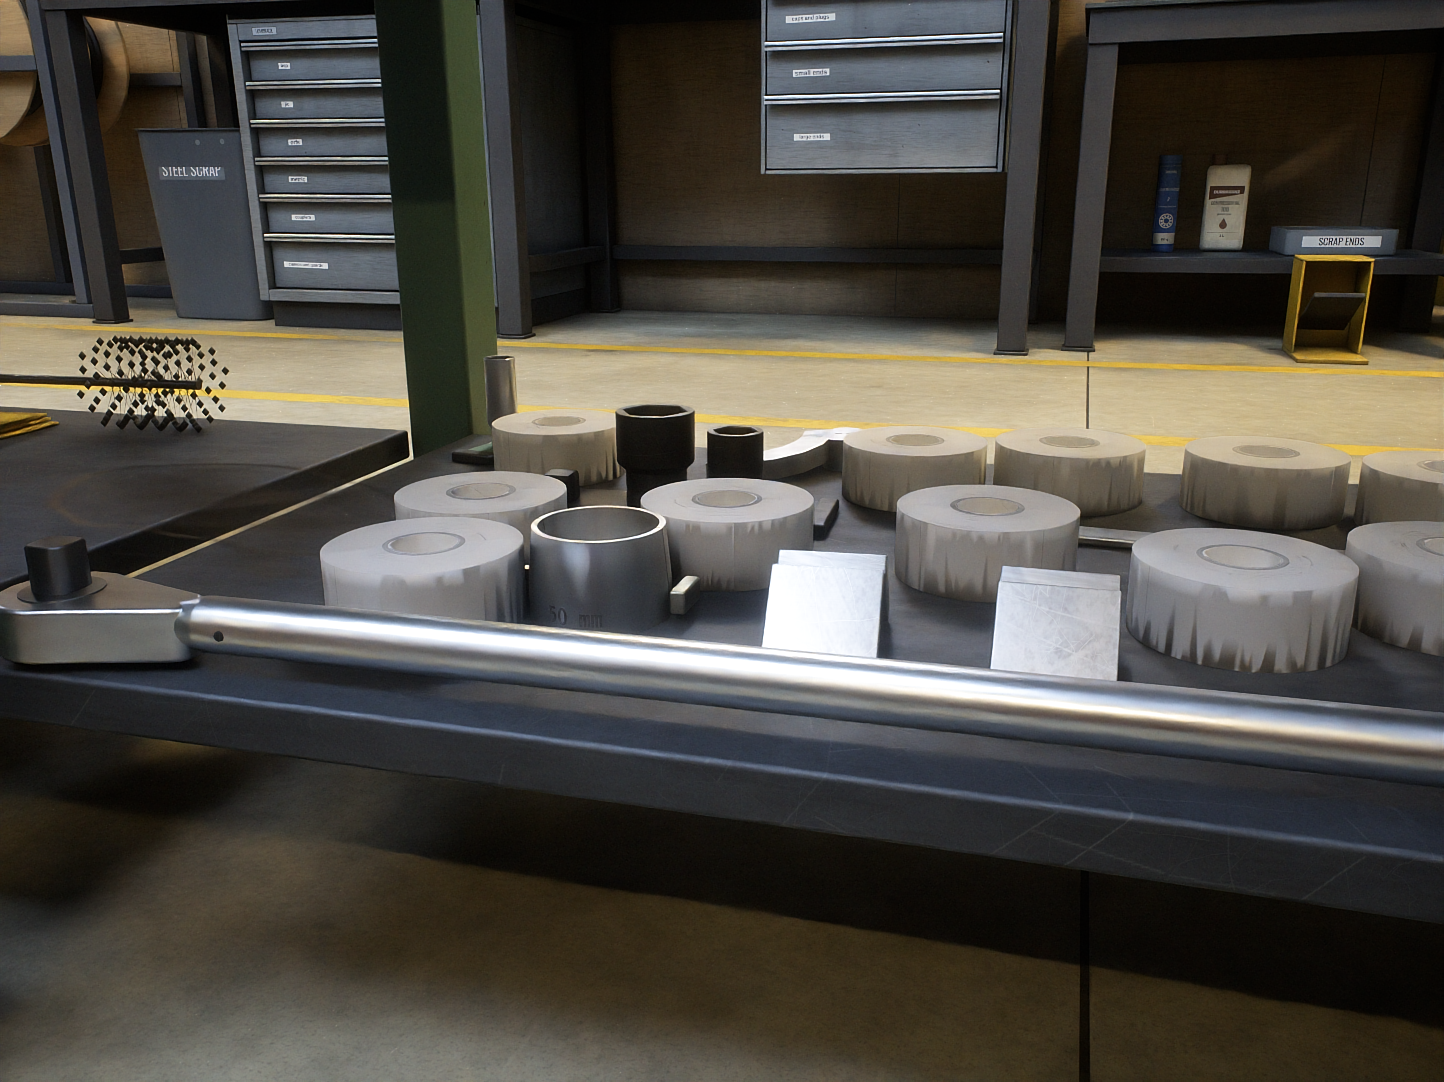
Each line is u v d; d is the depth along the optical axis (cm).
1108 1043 58.8
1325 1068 57.3
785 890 71.3
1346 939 66.7
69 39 325.1
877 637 51.5
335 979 63.8
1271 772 44.1
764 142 284.0
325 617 51.2
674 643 47.7
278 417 212.1
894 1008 61.2
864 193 349.1
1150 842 41.3
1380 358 269.6
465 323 100.5
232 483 86.4
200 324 345.1
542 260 323.4
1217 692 42.9
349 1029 60.1
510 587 57.8
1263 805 41.8
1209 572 54.1
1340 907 40.1
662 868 73.6
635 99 360.0
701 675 46.7
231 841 77.0
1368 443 186.6
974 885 71.7
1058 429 84.3
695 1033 59.5
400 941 66.8
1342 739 41.0
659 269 372.3
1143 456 78.2
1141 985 62.9
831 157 280.7
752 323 342.6
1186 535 59.6
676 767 45.7
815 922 68.2
